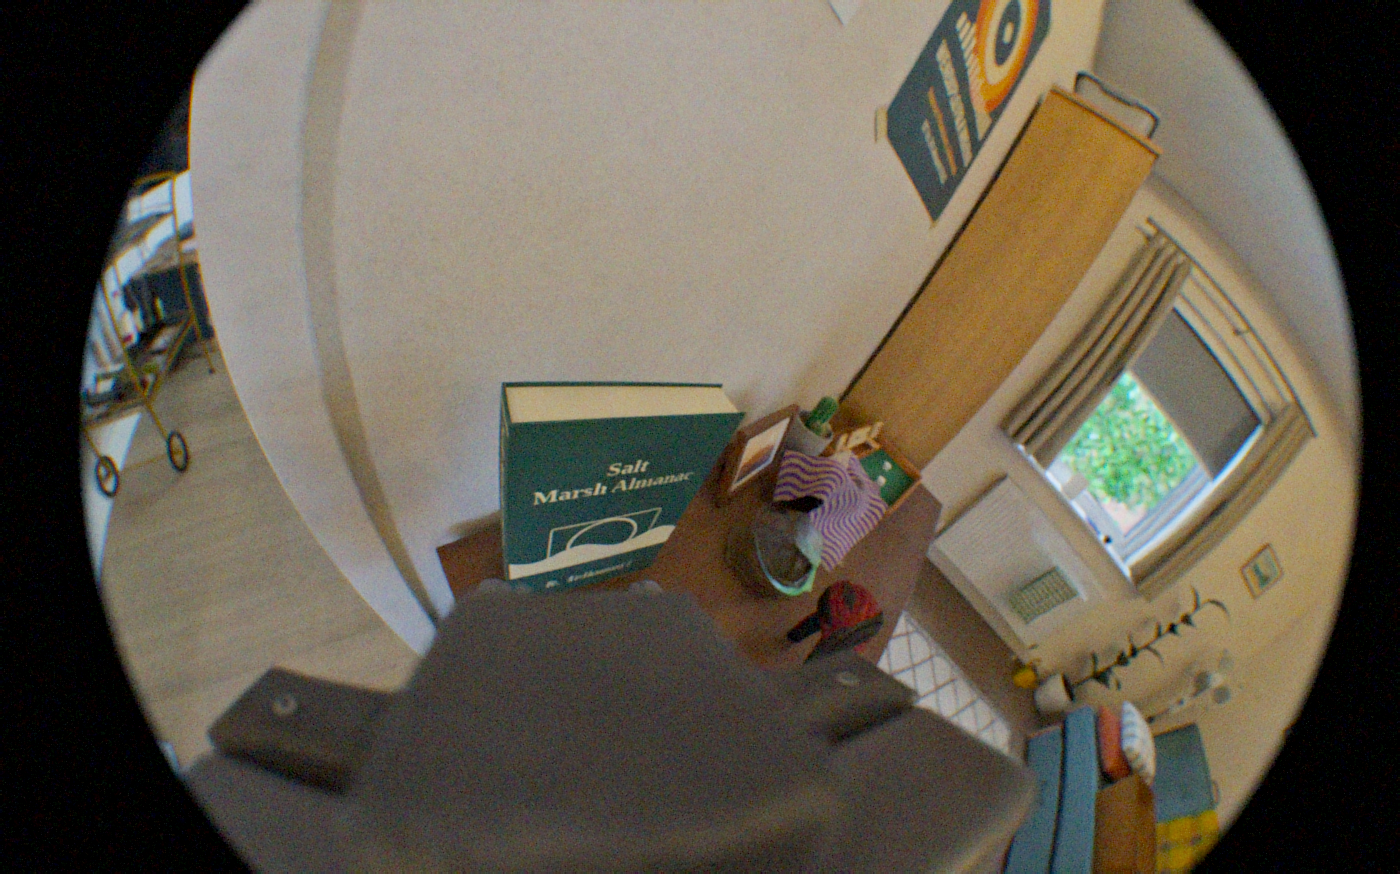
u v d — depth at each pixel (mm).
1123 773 533
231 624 325
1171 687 838
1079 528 1358
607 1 99
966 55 249
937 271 758
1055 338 1316
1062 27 252
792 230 351
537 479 186
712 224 279
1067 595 1211
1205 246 603
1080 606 1276
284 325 94
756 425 466
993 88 334
